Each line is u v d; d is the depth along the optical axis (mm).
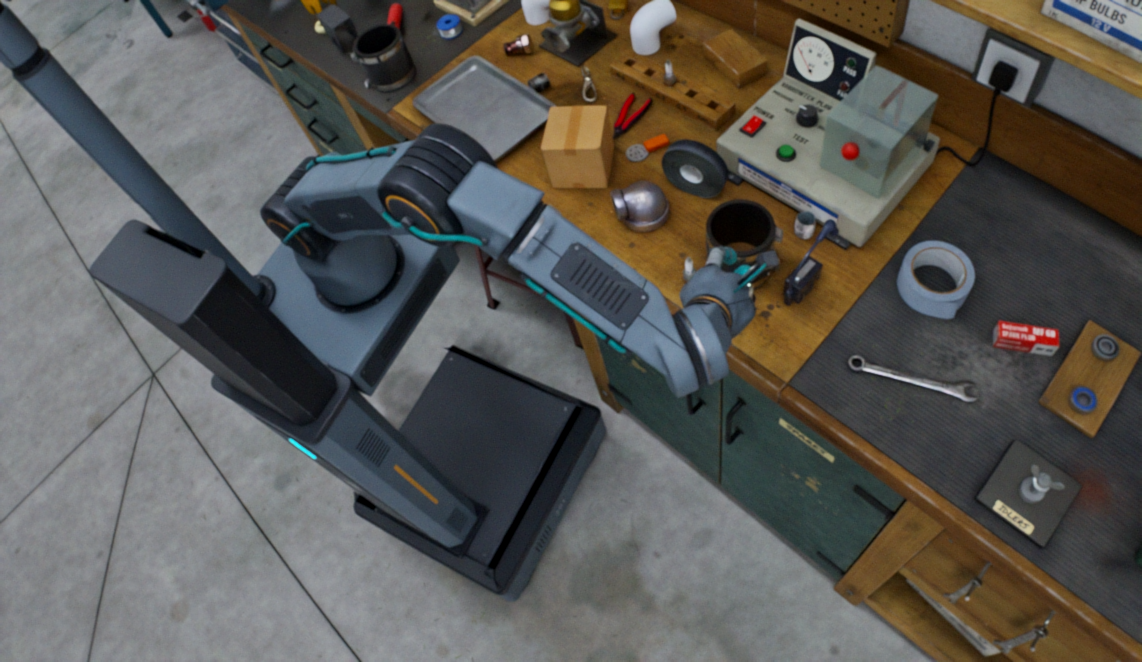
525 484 1740
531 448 1783
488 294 2242
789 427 1200
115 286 848
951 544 1057
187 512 2142
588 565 1871
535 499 1743
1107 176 1054
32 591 2092
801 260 1168
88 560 2115
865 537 1306
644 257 1223
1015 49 1005
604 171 1272
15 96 3599
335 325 1169
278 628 1917
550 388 1910
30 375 2544
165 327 900
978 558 1019
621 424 2049
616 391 1881
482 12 1610
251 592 1981
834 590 1728
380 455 1239
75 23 3864
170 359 2451
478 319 2304
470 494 1750
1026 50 994
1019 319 1051
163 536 2114
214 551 2063
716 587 1788
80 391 2457
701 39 1467
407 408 2191
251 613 1950
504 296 2330
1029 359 1017
